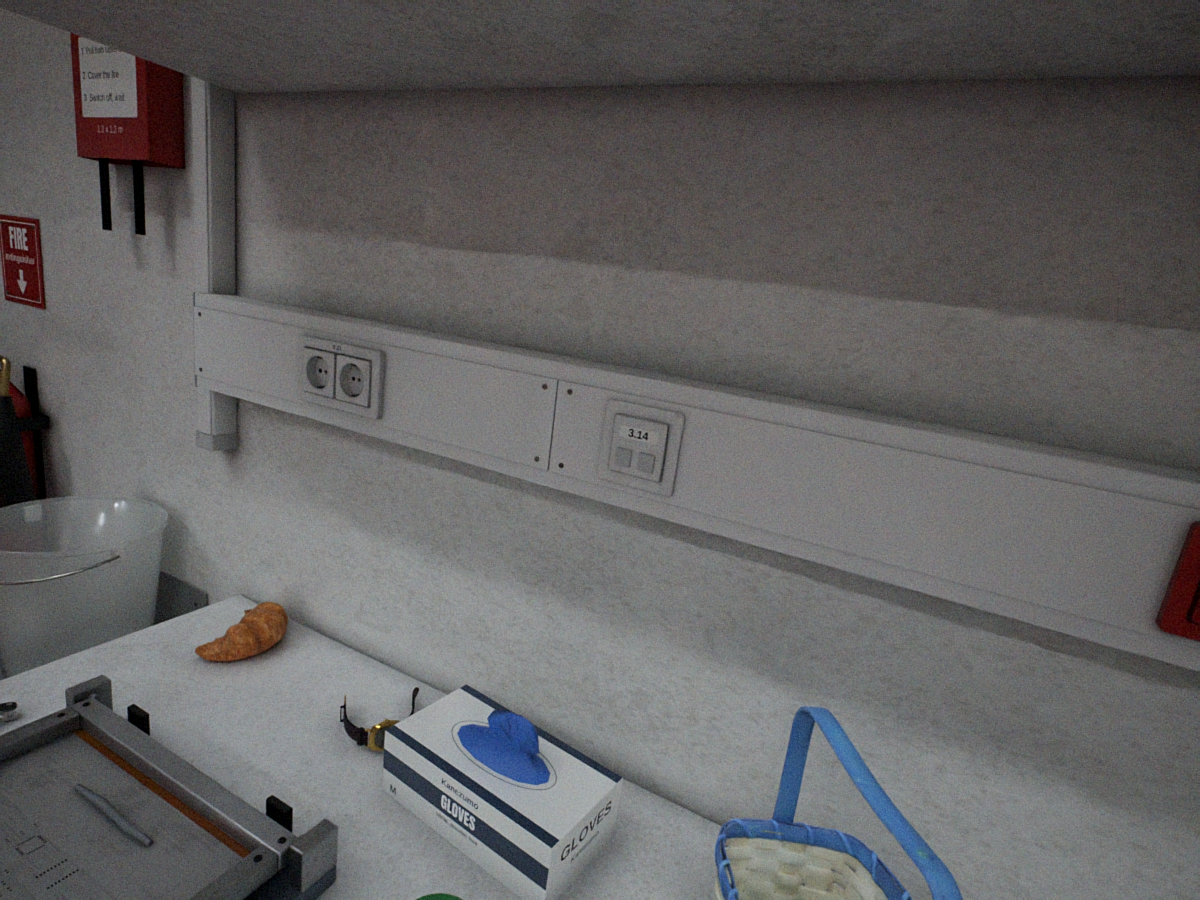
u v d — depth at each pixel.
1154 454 0.503
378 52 0.642
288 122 0.862
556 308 0.722
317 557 0.974
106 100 0.948
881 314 0.575
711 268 0.637
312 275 0.886
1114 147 0.485
